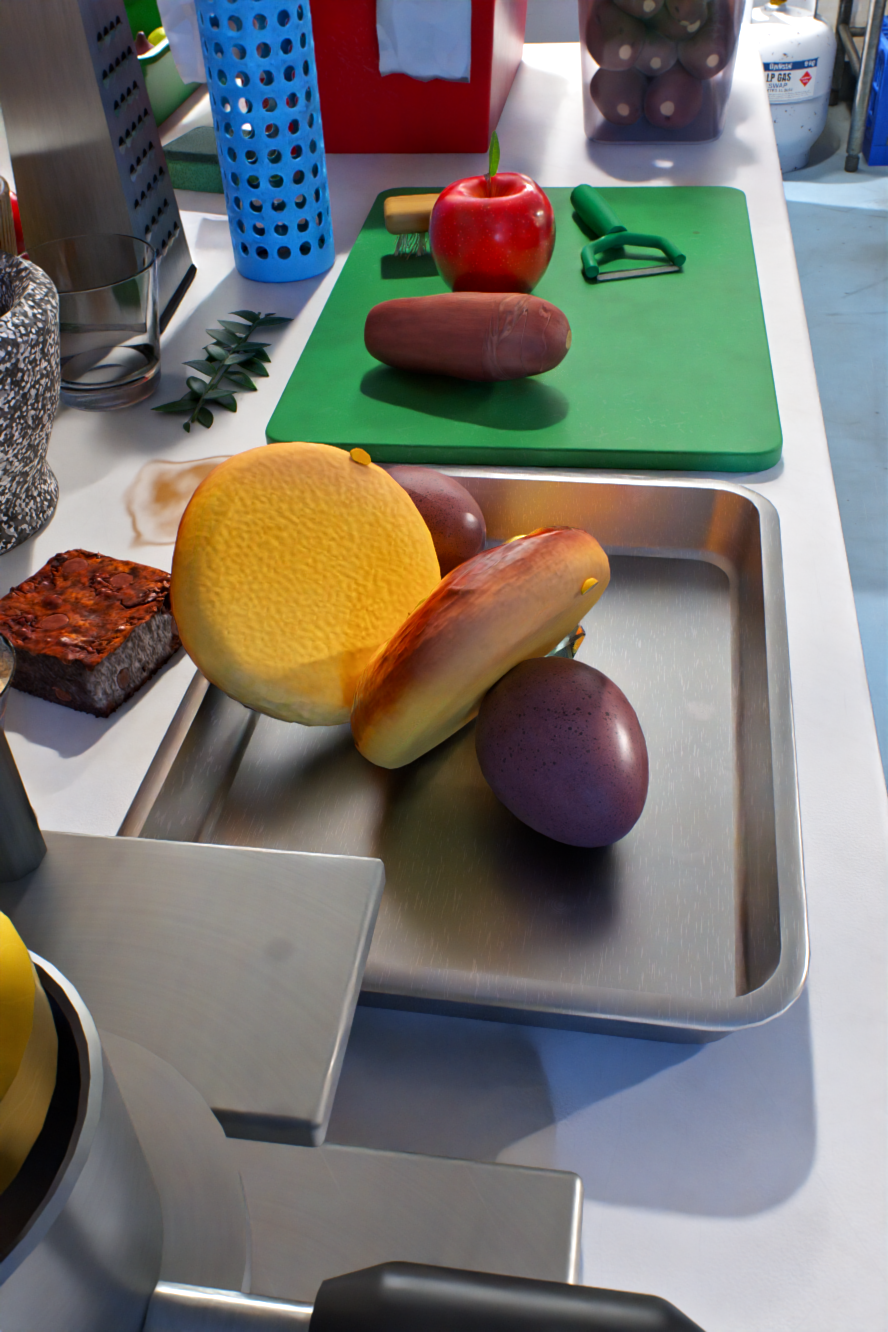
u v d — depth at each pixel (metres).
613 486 0.584
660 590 0.573
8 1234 0.196
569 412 0.685
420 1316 0.174
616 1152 0.366
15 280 0.606
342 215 0.969
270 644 0.471
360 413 0.696
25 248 0.791
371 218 0.928
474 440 0.667
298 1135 0.216
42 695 0.536
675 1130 0.370
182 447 0.701
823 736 0.496
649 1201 0.354
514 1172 0.344
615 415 0.680
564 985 0.370
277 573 0.478
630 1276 0.338
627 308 0.784
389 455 0.672
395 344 0.705
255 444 0.700
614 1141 0.369
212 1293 0.186
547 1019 0.390
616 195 0.939
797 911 0.387
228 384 0.758
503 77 1.120
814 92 2.986
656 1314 0.174
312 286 0.866
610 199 0.933
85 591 0.556
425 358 0.700
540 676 0.438
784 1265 0.339
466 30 0.952
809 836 0.456
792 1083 0.380
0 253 0.623
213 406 0.737
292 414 0.699
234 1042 0.227
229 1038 0.228
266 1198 0.342
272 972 0.239
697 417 0.674
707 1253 0.342
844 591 0.569
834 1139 0.366
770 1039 0.392
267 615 0.473
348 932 0.245
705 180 0.988
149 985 0.238
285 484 0.486
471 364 0.689
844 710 0.507
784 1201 0.352
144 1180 0.186
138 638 0.533
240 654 0.466
